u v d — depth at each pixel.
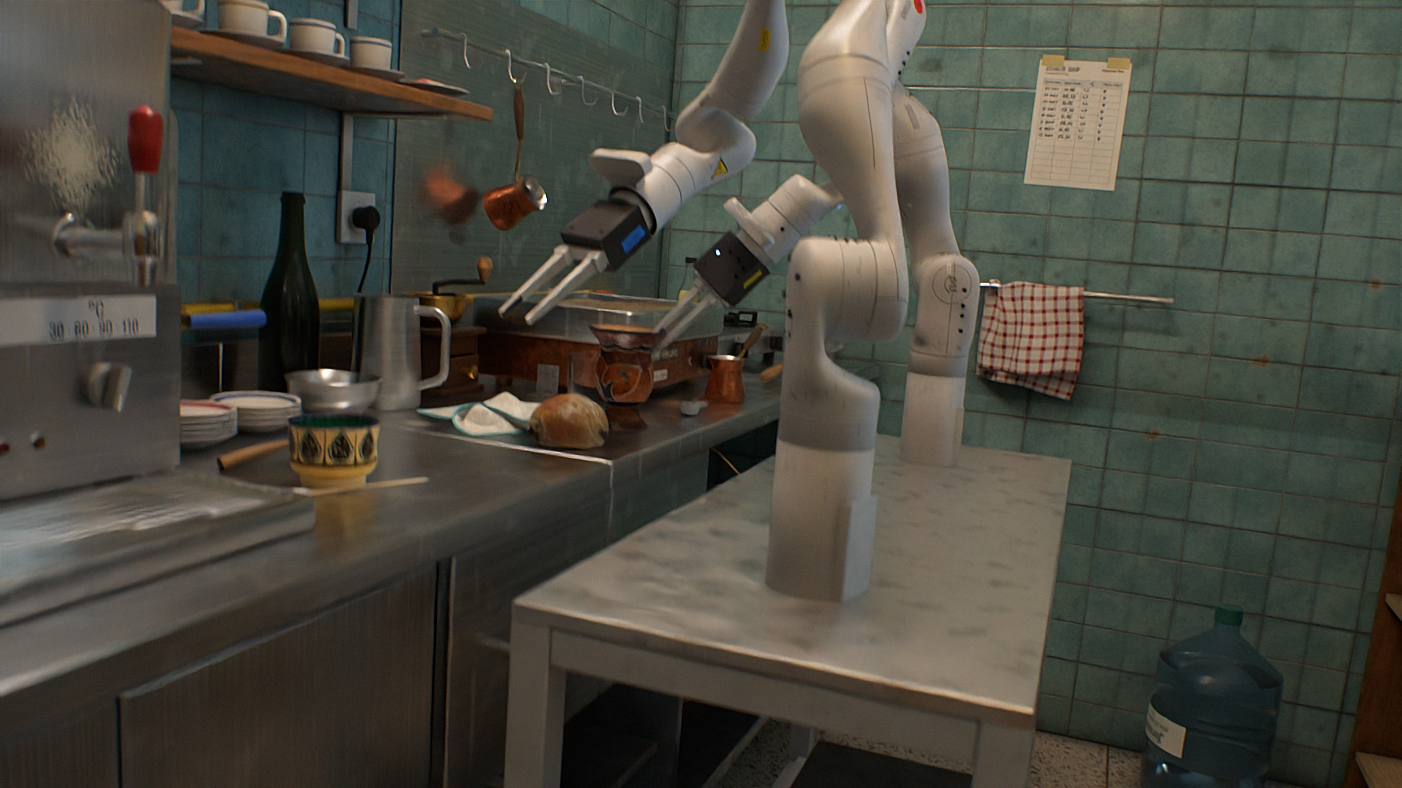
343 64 1.387
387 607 0.898
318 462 1.015
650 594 0.950
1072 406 2.562
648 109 2.726
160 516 0.804
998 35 2.535
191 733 0.707
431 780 1.024
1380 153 2.262
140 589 0.727
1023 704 0.768
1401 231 2.262
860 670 0.811
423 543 0.922
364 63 1.460
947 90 2.593
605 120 2.513
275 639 0.774
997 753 0.771
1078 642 2.615
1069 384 2.520
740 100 1.248
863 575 0.994
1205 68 2.374
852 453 0.950
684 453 1.484
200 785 0.719
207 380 1.466
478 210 2.066
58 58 0.797
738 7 2.768
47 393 0.824
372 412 1.472
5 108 0.763
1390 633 2.294
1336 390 2.343
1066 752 2.559
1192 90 2.389
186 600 0.715
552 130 2.290
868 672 0.808
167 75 0.896
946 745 0.786
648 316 1.707
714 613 0.914
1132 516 2.536
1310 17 2.284
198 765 0.716
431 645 0.967
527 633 0.905
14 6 0.758
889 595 0.997
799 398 0.952
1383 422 2.314
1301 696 2.434
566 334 1.715
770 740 2.517
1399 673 2.295
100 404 0.860
